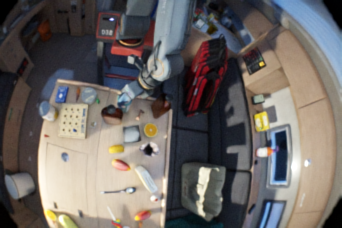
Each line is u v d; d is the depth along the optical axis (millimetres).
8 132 344
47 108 340
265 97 1031
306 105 383
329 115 197
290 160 607
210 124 1172
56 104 442
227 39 1098
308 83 358
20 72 530
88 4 822
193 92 904
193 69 973
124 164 487
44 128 379
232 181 766
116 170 505
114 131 557
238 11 1172
